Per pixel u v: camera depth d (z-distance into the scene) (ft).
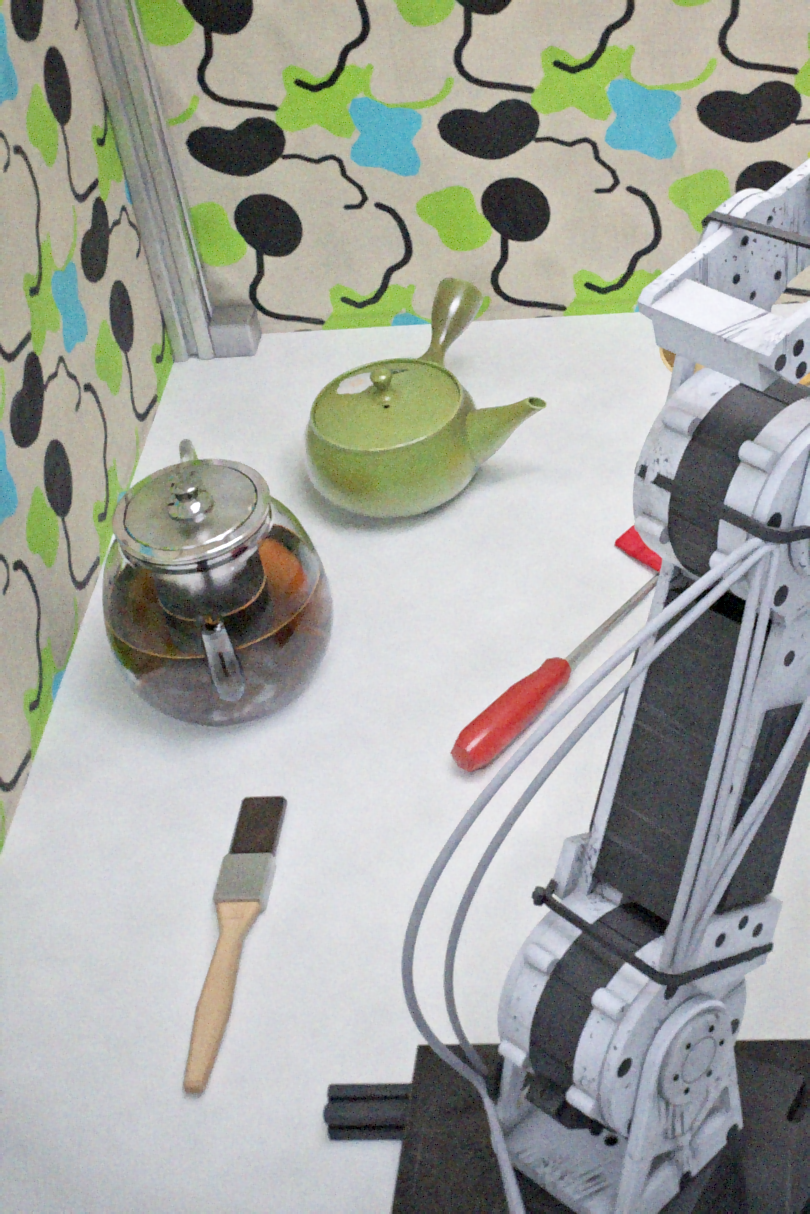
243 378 5.613
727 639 3.115
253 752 4.616
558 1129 3.391
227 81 5.344
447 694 4.676
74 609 4.945
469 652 4.763
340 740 4.612
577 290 5.599
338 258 5.602
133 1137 3.935
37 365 4.801
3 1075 4.072
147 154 5.362
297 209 5.531
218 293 5.691
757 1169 3.593
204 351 5.675
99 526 5.122
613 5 5.152
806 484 2.955
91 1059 4.075
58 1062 4.079
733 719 3.114
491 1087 3.355
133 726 4.717
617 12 5.161
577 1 5.153
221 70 5.329
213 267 5.647
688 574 3.170
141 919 4.313
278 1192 3.815
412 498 5.008
